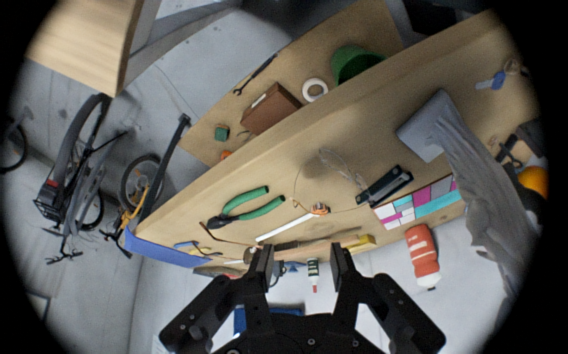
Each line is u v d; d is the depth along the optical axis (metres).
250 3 0.672
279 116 0.832
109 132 1.223
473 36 0.089
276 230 0.374
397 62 0.143
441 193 0.287
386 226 0.392
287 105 0.787
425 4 0.474
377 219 0.364
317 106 0.191
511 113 0.135
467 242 0.365
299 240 0.440
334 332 0.061
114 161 1.504
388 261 0.517
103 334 1.182
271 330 0.066
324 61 0.715
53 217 0.629
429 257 0.354
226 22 0.740
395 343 0.056
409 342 0.054
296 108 0.799
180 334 0.065
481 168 0.095
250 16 0.724
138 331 1.319
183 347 0.063
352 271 0.103
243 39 0.817
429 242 0.376
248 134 1.041
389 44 0.617
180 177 1.705
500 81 0.109
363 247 0.438
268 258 0.130
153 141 1.337
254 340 0.059
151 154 1.451
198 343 0.067
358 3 0.505
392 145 0.199
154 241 0.504
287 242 0.451
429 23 0.540
